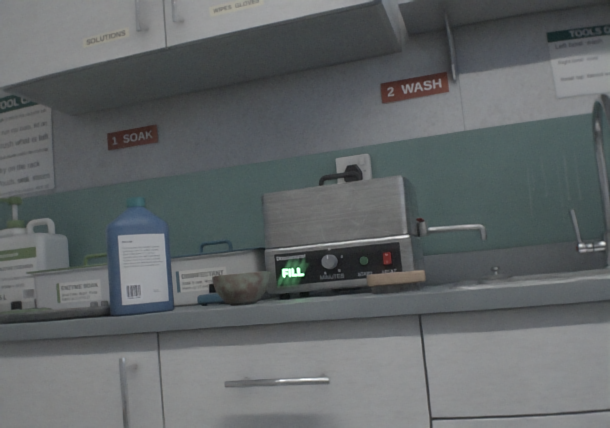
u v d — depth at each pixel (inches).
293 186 64.06
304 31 54.39
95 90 64.88
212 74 63.22
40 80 60.43
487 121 58.55
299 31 54.29
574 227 51.46
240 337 38.96
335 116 63.22
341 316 36.22
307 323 37.65
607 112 44.56
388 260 44.76
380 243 45.32
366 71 62.46
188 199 67.76
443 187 59.34
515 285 34.52
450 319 35.06
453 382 34.83
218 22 53.80
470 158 58.71
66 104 68.55
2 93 76.91
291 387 37.75
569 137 56.04
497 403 34.04
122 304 42.21
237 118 66.62
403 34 61.49
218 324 38.62
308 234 47.12
